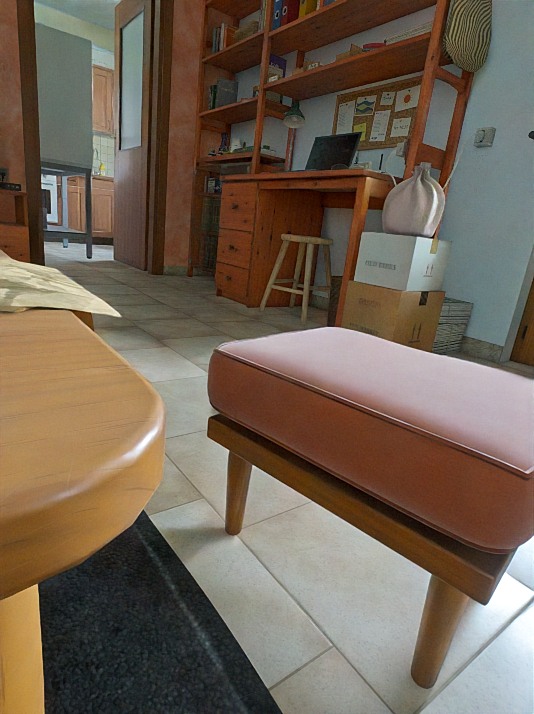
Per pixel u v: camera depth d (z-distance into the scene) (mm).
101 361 153
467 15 1687
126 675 457
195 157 3345
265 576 613
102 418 111
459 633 556
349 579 624
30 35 2609
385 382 499
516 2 1744
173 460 879
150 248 3486
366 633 542
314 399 477
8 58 2582
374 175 1785
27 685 138
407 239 1578
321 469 526
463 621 575
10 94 2639
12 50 2582
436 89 2049
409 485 406
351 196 2464
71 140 3762
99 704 428
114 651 481
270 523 723
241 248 2532
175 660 478
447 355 1969
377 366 559
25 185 2825
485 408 450
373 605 584
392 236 1624
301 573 625
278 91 2631
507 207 1842
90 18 5375
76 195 5438
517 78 1766
